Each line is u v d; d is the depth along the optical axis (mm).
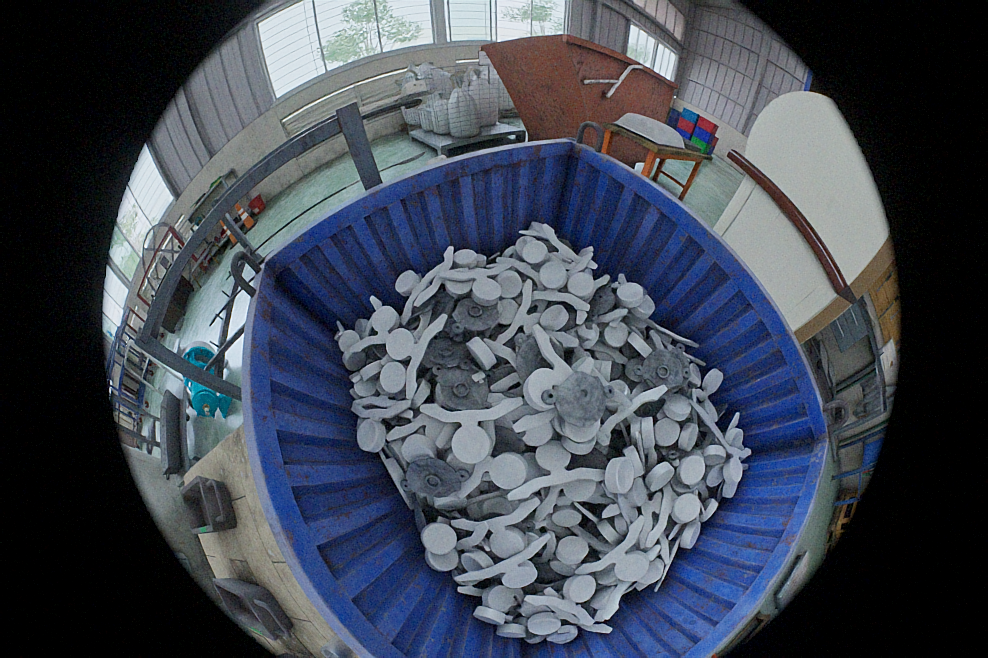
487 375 407
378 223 389
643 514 275
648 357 396
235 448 152
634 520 253
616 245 534
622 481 258
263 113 947
